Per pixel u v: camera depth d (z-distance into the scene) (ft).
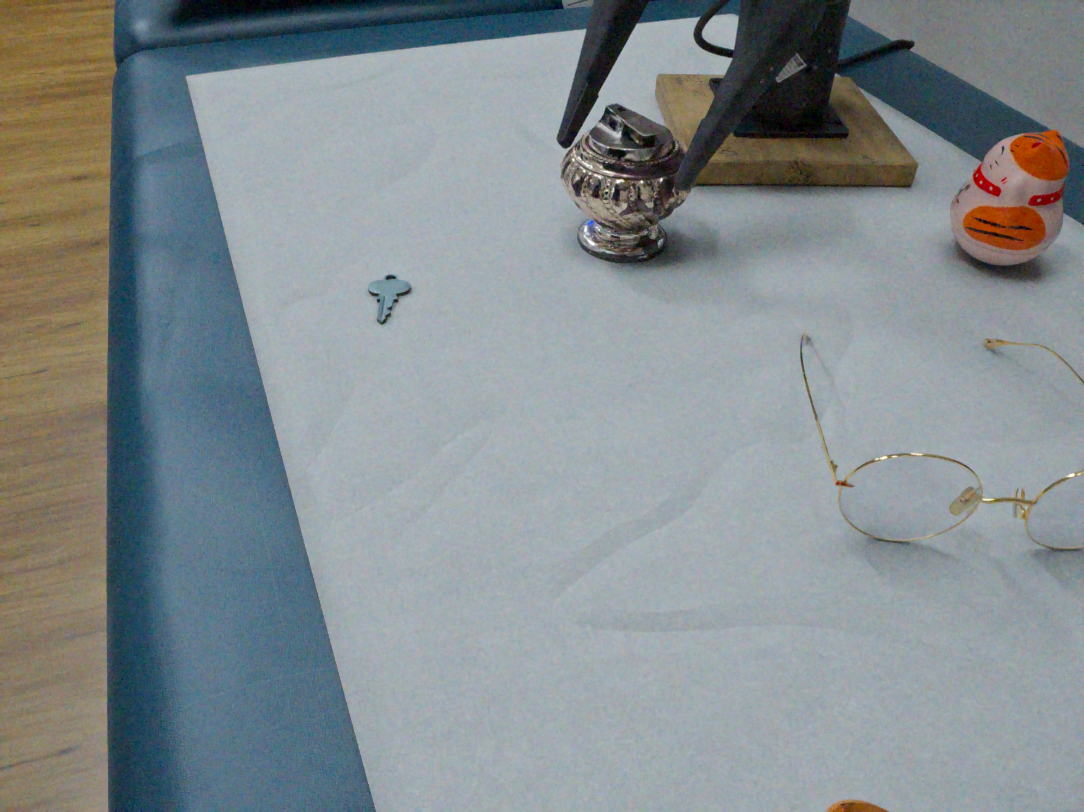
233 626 1.092
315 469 1.285
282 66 2.440
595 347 1.503
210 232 1.786
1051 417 1.393
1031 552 1.185
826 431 1.358
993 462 1.314
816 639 1.078
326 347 1.496
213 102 2.252
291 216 1.820
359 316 1.562
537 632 1.080
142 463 1.312
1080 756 0.967
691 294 1.628
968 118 2.291
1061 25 5.447
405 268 1.675
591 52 1.671
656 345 1.511
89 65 8.787
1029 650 1.069
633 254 1.698
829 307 1.606
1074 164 2.108
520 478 1.272
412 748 0.969
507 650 1.061
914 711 1.006
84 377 5.163
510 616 1.097
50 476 4.564
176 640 1.078
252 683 1.034
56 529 4.300
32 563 4.141
